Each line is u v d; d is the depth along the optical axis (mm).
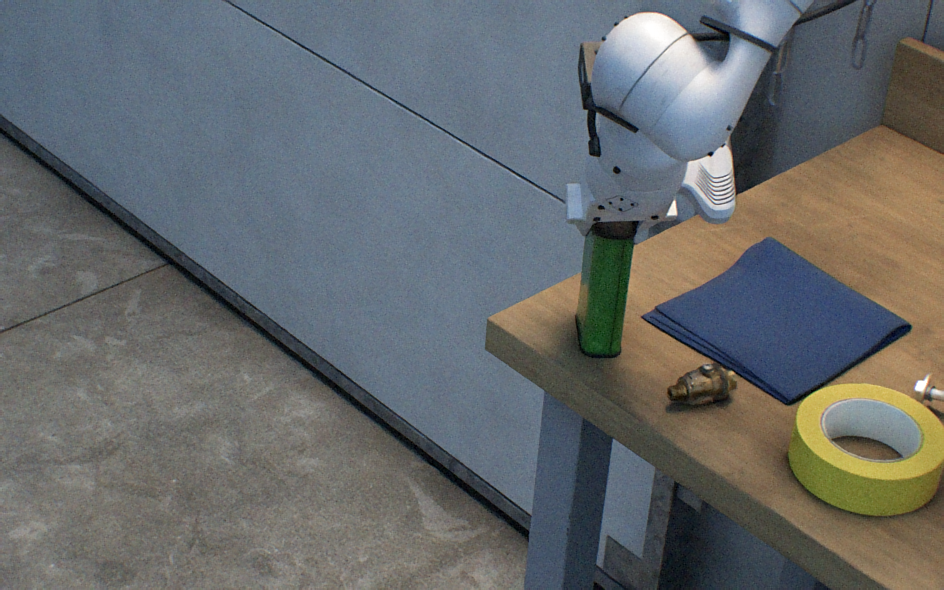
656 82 1159
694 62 1161
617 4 2104
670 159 1247
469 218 2473
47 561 2556
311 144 2708
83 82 3198
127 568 2554
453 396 2660
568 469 1622
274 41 2684
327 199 2729
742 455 1427
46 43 3253
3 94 3468
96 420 2826
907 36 1875
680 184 1322
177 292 3131
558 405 1599
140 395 2885
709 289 1608
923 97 1847
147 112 3059
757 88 1976
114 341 3002
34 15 3249
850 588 1338
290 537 2626
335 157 2671
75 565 2553
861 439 1452
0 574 2529
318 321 2877
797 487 1397
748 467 1414
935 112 1842
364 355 2808
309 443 2808
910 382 1521
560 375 1515
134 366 2948
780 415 1473
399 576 2571
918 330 1586
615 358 1526
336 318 2832
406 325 2688
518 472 2603
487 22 2294
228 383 2924
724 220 1337
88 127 3246
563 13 2180
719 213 1328
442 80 2408
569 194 1420
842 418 1441
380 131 2559
